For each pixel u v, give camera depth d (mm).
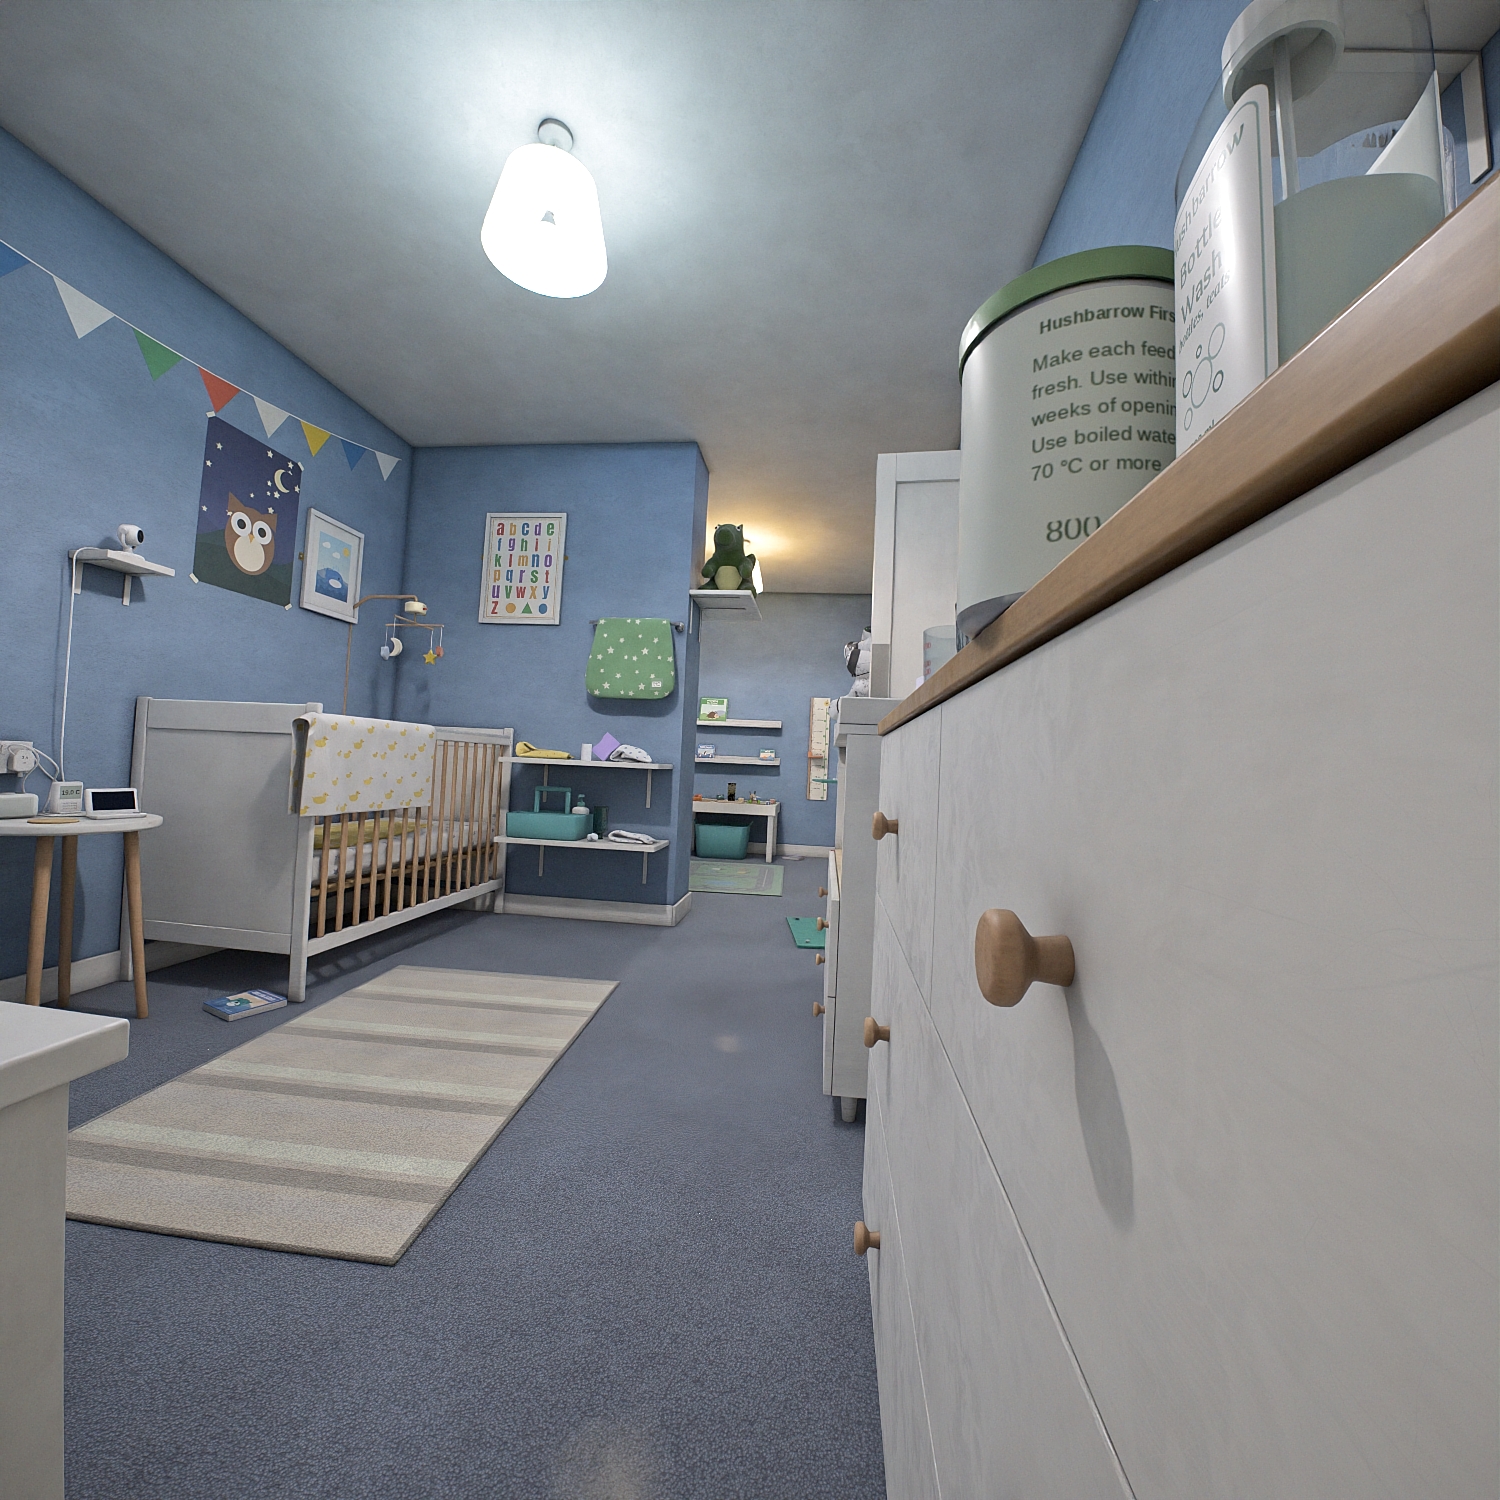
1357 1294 97
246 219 1862
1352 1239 99
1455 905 86
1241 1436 120
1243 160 181
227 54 1387
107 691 1914
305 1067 1498
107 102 1492
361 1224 1005
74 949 1842
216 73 1429
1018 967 215
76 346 1770
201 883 1948
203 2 1278
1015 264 1939
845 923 1391
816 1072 1630
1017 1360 253
